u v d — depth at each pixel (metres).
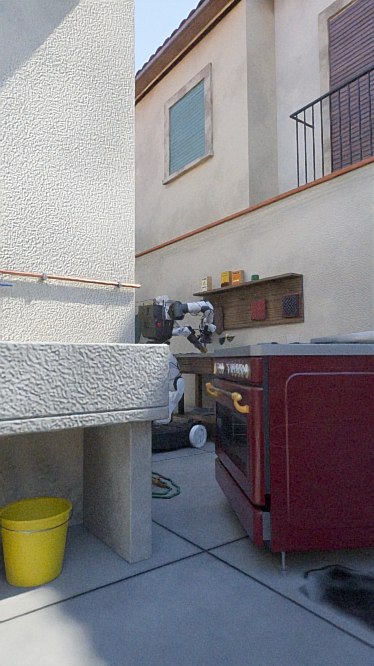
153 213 7.772
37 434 1.970
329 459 1.561
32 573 1.487
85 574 1.574
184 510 2.236
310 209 3.699
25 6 2.052
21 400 1.361
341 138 5.280
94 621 1.290
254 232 4.246
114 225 2.269
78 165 2.167
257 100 5.963
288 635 1.218
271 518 1.533
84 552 1.754
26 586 1.486
